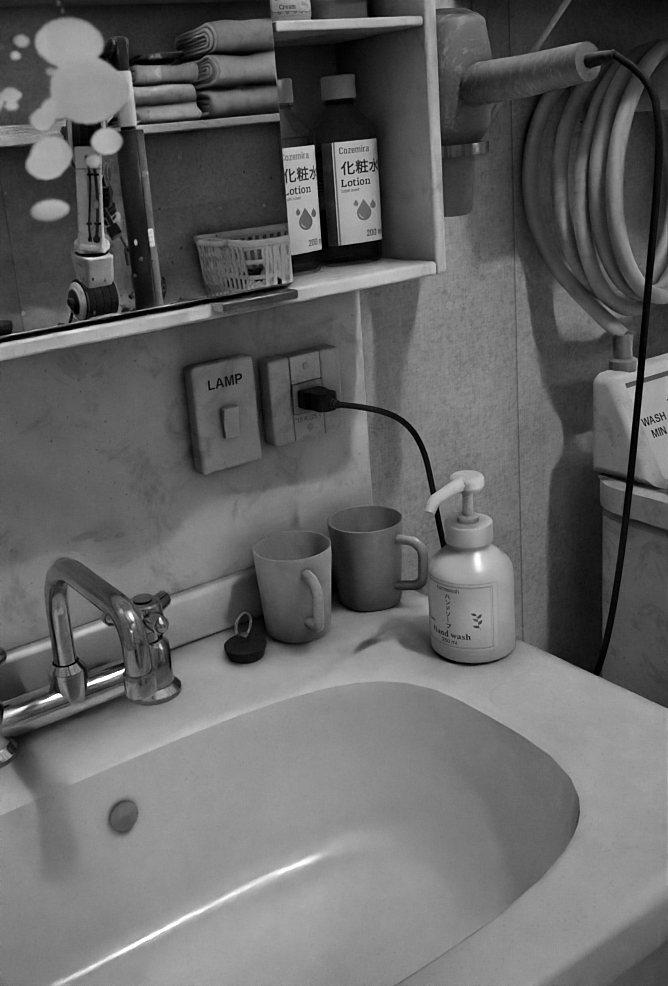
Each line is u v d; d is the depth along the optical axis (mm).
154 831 837
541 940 597
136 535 943
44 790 785
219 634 1000
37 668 903
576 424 1256
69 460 894
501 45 1081
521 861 802
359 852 896
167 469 947
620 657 1187
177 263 772
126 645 704
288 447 1016
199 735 849
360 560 996
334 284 851
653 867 644
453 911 823
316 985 777
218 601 993
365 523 1057
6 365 848
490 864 829
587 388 1254
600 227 1073
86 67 708
